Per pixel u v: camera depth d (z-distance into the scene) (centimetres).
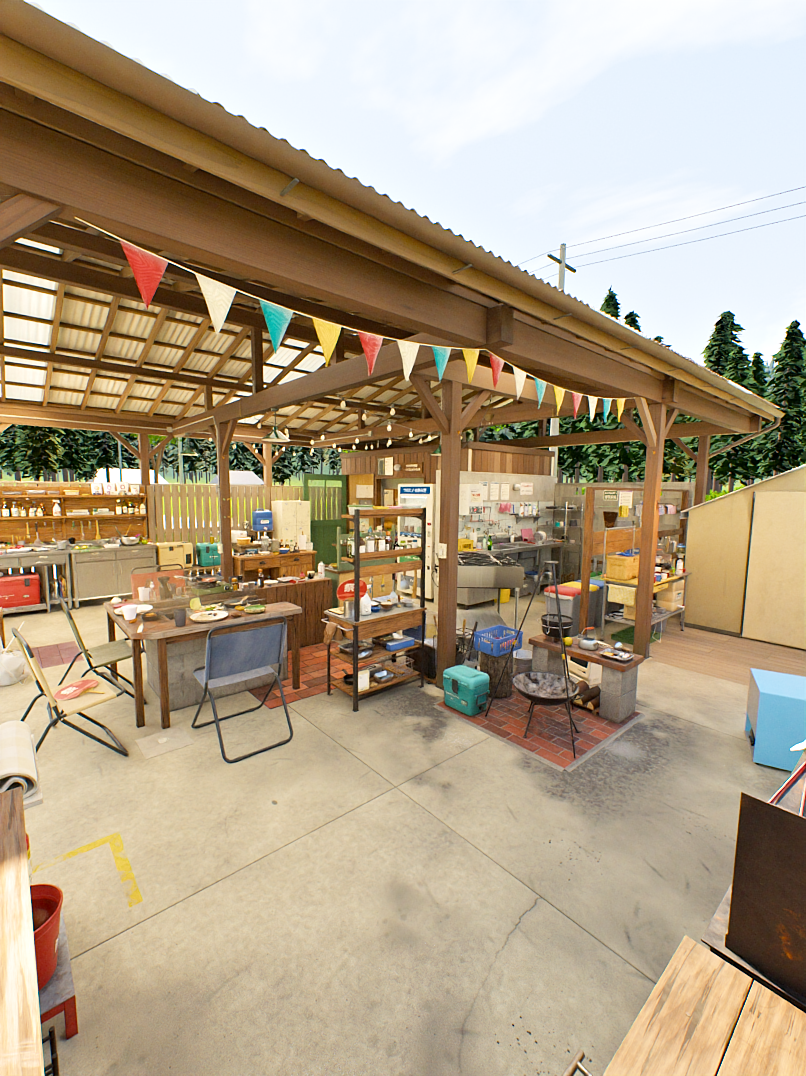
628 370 402.6
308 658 475.9
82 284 418.4
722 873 211.7
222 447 624.5
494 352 296.2
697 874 211.0
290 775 281.1
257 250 185.8
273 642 324.0
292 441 927.4
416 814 248.3
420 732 332.7
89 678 315.8
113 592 685.9
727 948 94.4
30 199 142.1
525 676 356.9
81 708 276.6
